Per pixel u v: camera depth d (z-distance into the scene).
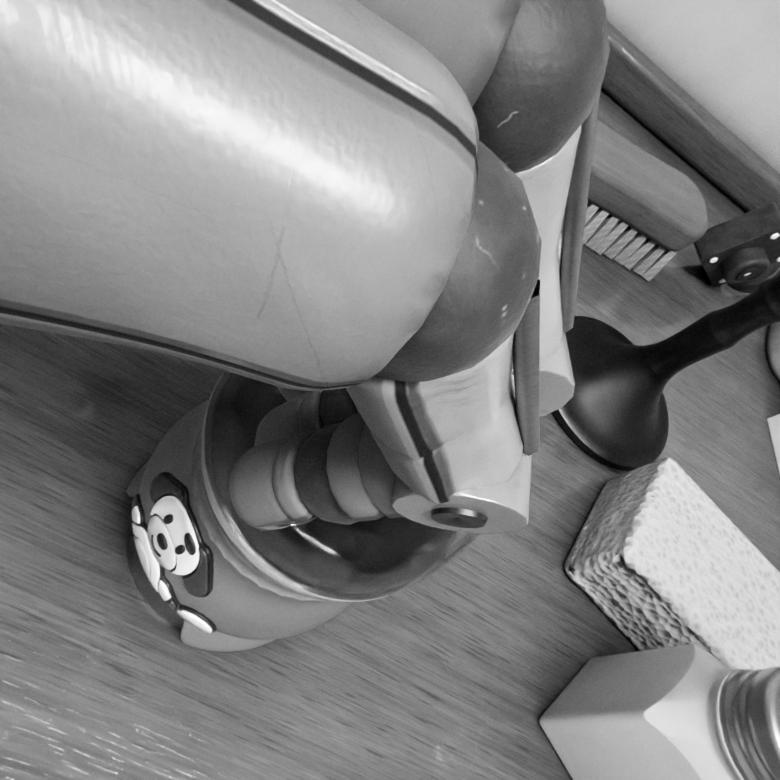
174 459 0.202
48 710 0.214
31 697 0.213
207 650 0.242
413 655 0.281
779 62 0.530
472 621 0.301
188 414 0.219
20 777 0.206
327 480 0.081
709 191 0.586
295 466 0.085
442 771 0.268
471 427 0.055
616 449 0.384
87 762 0.214
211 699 0.237
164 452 0.209
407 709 0.271
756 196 0.586
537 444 0.068
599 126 0.433
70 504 0.239
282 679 0.251
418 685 0.277
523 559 0.329
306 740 0.248
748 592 0.336
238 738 0.237
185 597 0.202
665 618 0.317
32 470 0.237
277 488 0.087
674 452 0.422
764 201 0.588
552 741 0.294
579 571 0.330
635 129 0.563
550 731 0.293
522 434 0.065
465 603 0.303
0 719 0.208
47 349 0.256
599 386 0.382
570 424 0.376
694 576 0.321
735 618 0.324
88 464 0.247
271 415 0.112
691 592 0.316
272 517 0.090
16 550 0.226
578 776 0.291
